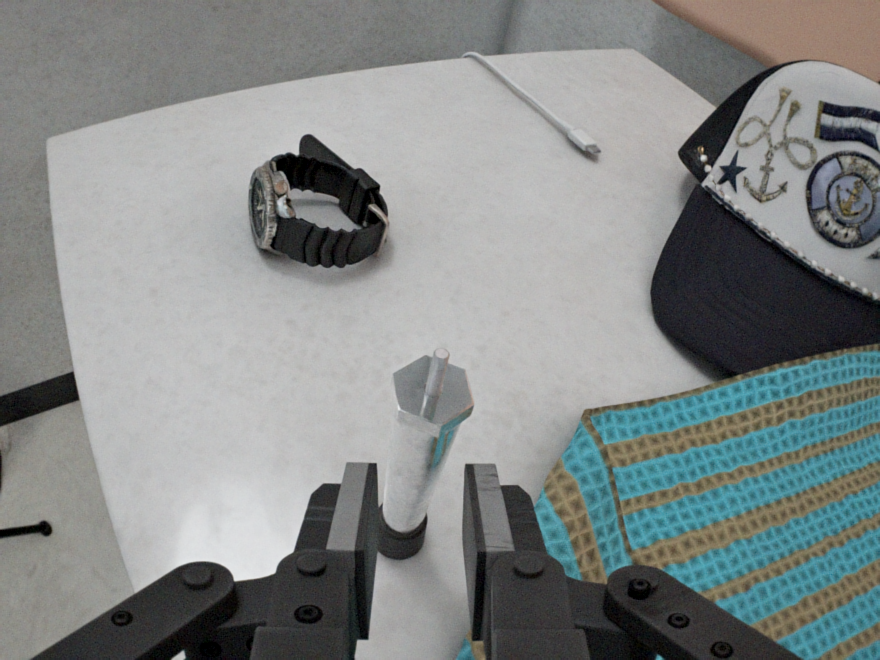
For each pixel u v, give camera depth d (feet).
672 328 1.025
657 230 1.254
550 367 0.967
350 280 1.027
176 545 0.692
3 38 1.889
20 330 2.893
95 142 1.196
